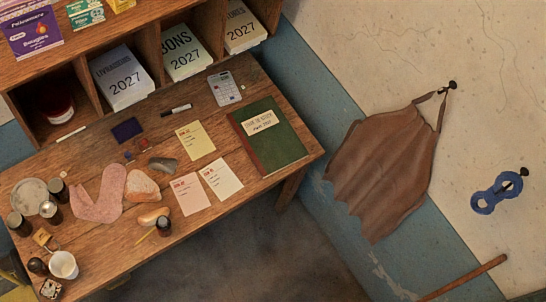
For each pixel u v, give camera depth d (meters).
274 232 2.602
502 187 1.247
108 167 1.802
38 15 1.081
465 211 1.509
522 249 1.350
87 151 1.826
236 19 1.702
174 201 1.792
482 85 1.208
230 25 1.687
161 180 1.819
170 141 1.893
